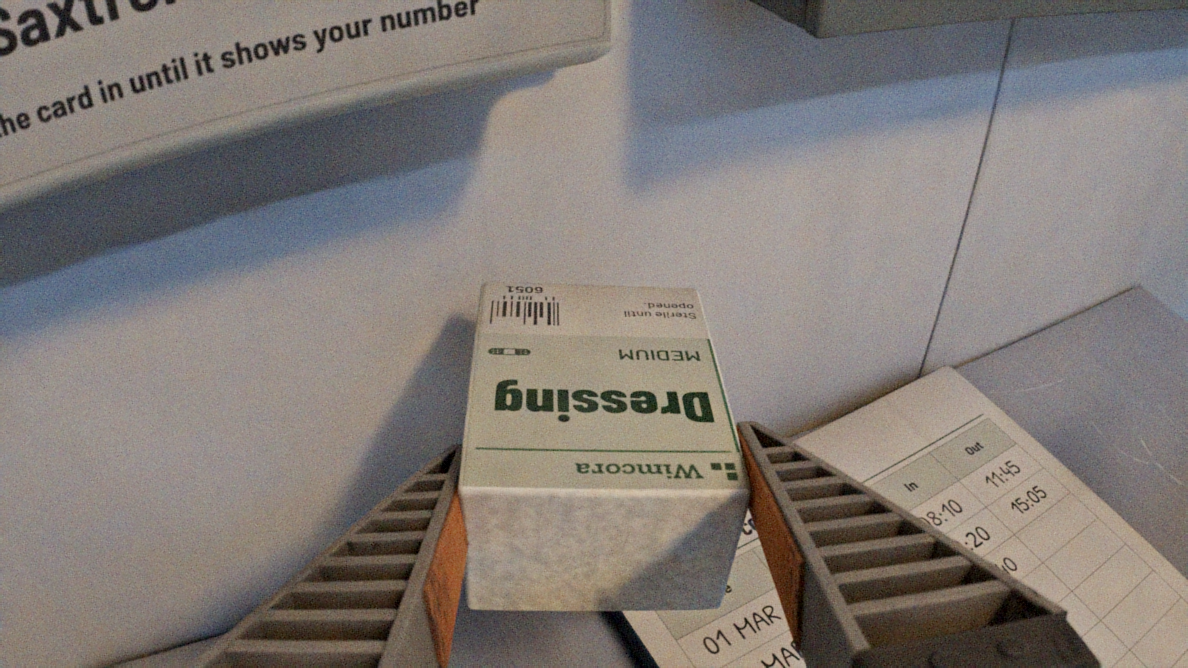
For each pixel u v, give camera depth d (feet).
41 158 0.427
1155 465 1.193
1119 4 0.755
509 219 0.830
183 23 0.425
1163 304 1.526
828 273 1.096
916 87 0.960
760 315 1.086
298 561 0.993
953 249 1.193
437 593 0.481
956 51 0.952
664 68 0.800
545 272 0.891
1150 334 1.452
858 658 0.363
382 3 0.473
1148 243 1.511
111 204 0.636
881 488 1.128
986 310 1.344
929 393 1.272
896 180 1.045
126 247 0.665
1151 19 1.088
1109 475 1.184
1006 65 1.011
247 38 0.448
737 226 0.972
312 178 0.711
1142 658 0.882
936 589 0.430
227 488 0.875
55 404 0.715
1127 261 1.507
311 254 0.756
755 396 1.190
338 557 0.493
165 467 0.820
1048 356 1.408
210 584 0.951
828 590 0.418
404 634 0.409
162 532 0.869
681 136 0.859
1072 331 1.462
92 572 0.855
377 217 0.764
